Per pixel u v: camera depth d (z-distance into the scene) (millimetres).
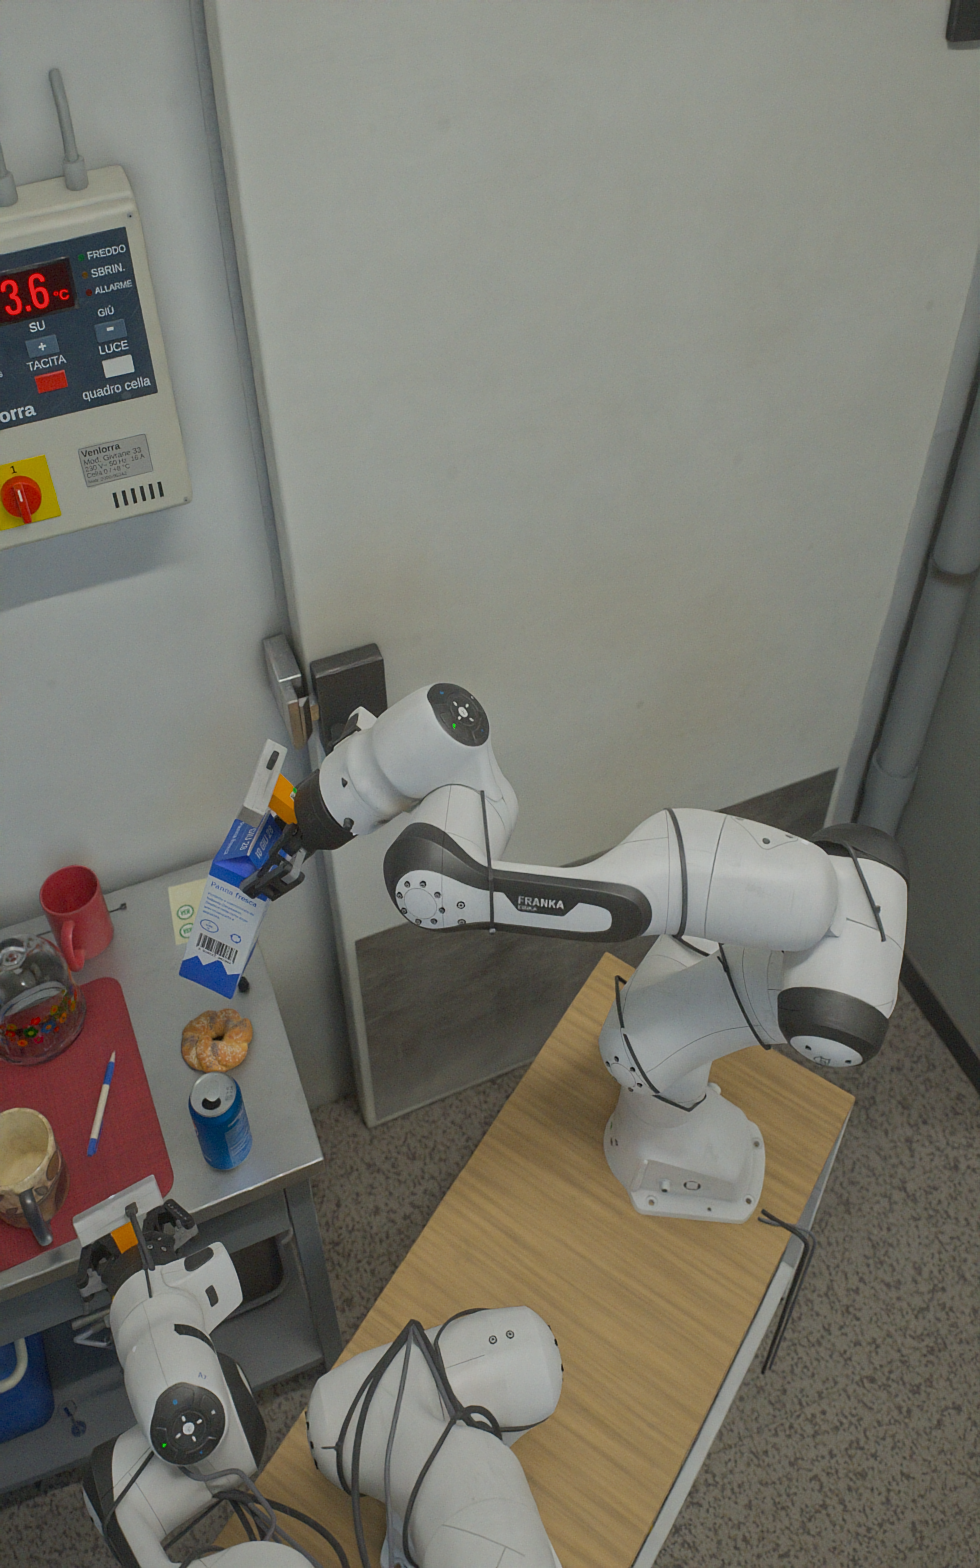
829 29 1369
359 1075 2330
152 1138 1612
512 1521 1025
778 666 2040
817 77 1403
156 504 1410
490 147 1310
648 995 1453
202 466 1511
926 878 2495
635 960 2437
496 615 1725
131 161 1264
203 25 1205
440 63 1235
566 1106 1808
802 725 2168
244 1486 2054
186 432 1475
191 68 1230
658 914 1161
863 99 1443
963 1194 2363
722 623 1920
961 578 2046
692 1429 1534
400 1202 2361
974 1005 2451
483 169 1322
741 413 1672
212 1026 1689
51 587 1534
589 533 1698
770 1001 1338
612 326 1507
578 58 1285
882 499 1886
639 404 1596
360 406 1440
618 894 1141
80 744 1700
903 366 1733
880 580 2004
